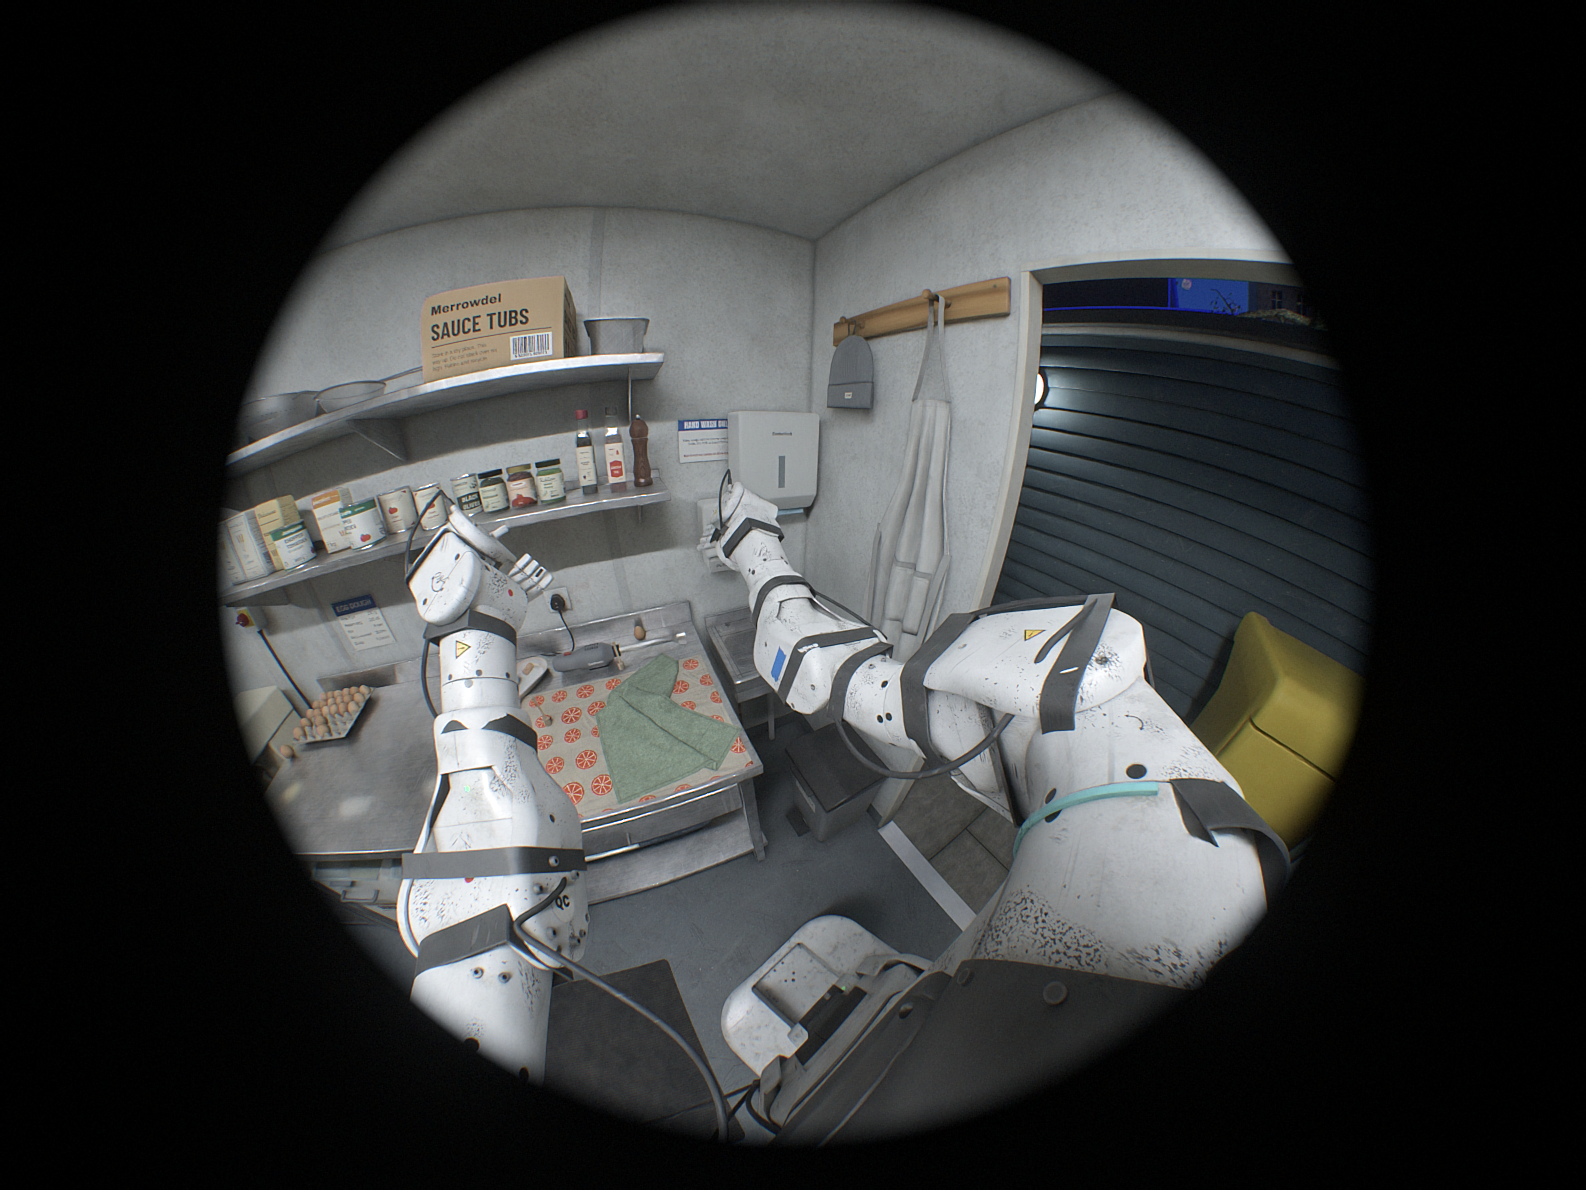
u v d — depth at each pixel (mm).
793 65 183
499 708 193
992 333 499
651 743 700
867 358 745
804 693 333
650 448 928
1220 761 358
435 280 383
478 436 641
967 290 492
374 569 549
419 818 348
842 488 1070
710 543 768
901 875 1005
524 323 447
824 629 430
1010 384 506
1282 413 401
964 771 215
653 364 637
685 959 669
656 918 795
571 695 814
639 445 792
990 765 191
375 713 522
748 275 824
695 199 577
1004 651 177
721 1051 380
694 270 745
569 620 989
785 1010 460
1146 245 200
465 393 491
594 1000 447
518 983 62
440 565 204
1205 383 661
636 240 623
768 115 302
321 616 440
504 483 615
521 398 671
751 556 496
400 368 430
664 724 768
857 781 994
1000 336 487
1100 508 1268
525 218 435
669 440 948
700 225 678
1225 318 461
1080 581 1424
